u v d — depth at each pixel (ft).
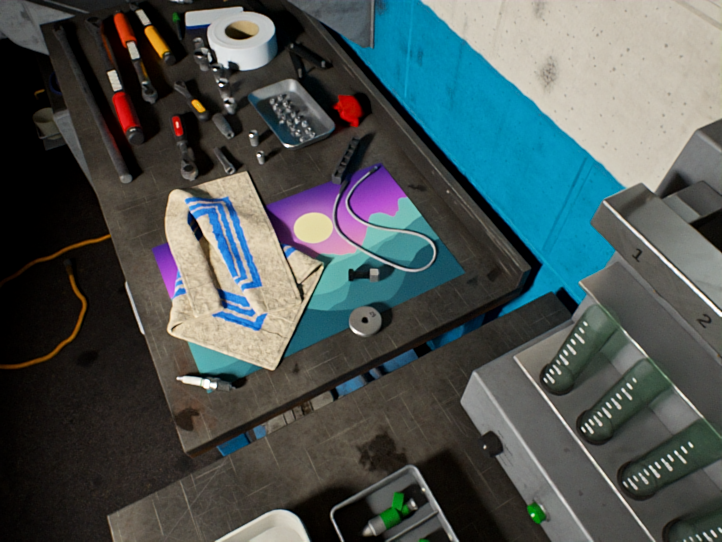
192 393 2.638
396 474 2.169
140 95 3.931
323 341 2.811
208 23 4.418
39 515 4.861
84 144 3.628
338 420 2.405
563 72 2.287
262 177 3.478
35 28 4.810
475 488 2.249
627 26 1.929
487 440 2.172
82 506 4.910
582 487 1.907
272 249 3.082
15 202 6.984
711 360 1.687
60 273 6.363
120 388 5.560
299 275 3.004
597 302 1.807
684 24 1.741
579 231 2.597
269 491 2.230
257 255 3.067
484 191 3.240
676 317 1.761
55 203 6.985
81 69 4.096
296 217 3.285
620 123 2.124
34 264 6.431
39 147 7.573
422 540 2.069
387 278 3.039
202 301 2.887
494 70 2.712
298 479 2.259
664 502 1.864
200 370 2.703
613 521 1.845
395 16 3.353
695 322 1.290
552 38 2.268
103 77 4.045
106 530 4.800
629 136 2.109
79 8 4.829
